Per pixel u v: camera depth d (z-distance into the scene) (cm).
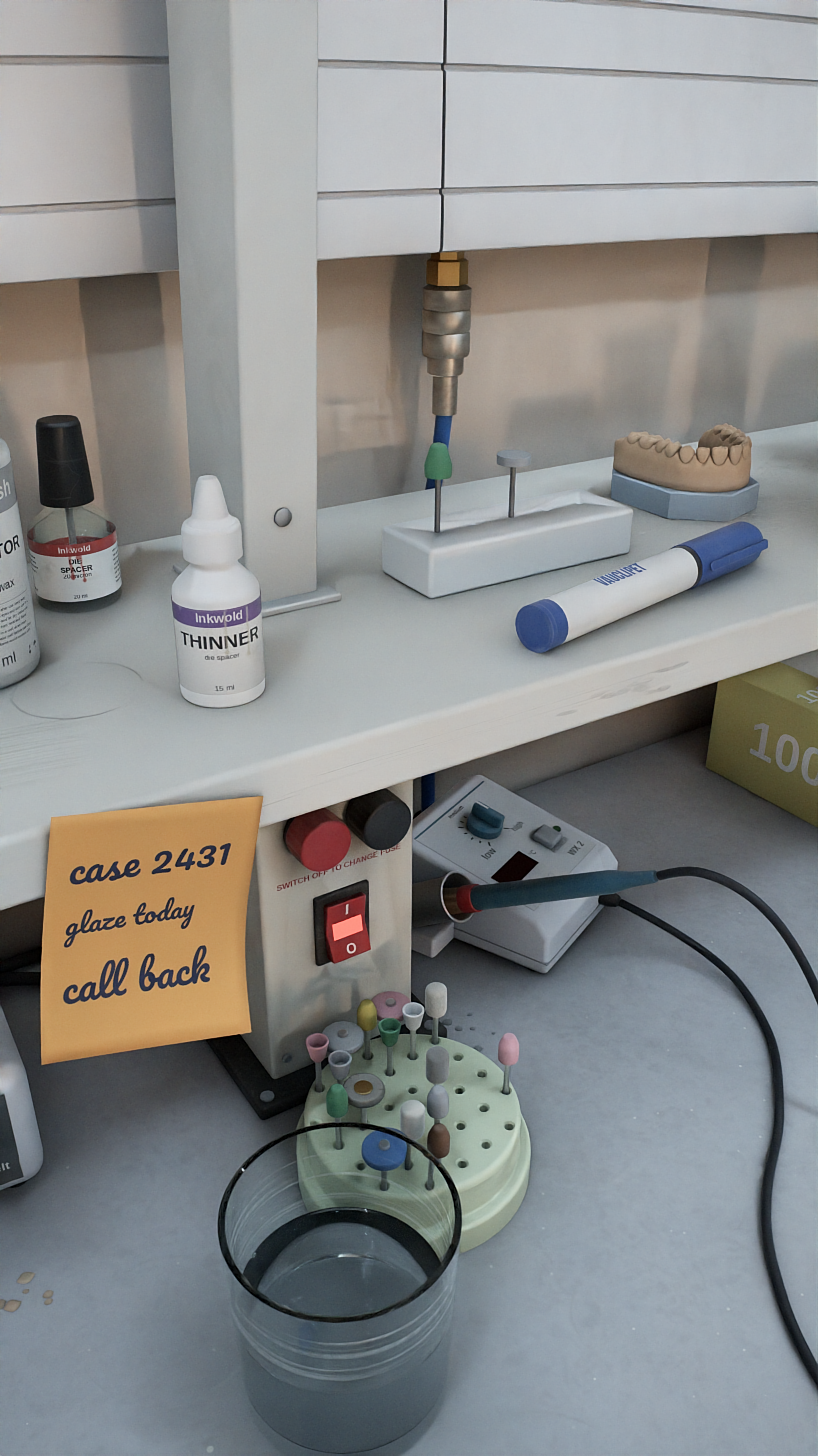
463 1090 45.7
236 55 33.8
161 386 50.3
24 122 37.8
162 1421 36.8
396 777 36.3
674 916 60.6
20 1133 43.2
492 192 48.4
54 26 37.1
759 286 66.7
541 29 46.4
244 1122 48.2
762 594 45.1
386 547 46.1
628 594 41.8
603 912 60.9
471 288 52.5
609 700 40.2
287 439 40.8
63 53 37.6
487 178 47.9
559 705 38.9
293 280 38.1
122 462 50.7
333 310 53.1
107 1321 40.0
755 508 54.7
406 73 44.1
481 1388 37.9
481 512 47.5
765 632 43.4
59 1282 41.3
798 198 57.6
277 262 37.5
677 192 53.4
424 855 57.1
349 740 34.8
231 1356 38.9
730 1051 51.8
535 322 59.4
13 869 30.3
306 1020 48.8
